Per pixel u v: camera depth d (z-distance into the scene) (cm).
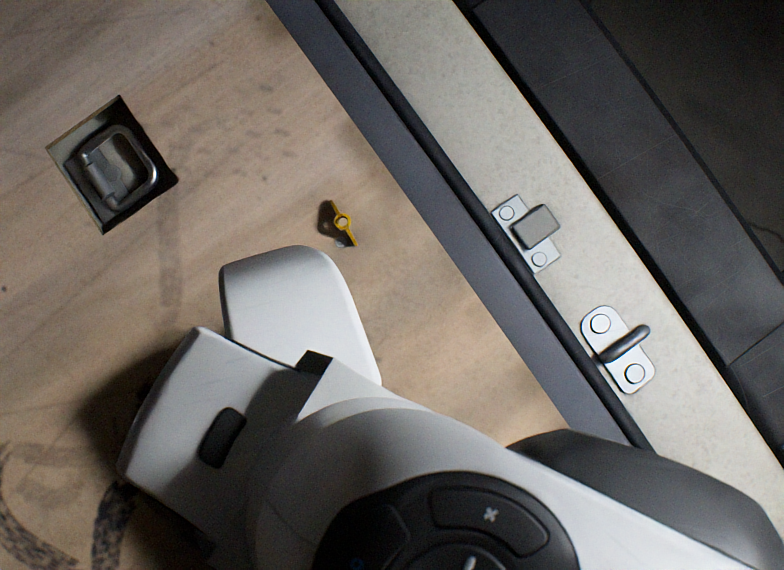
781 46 161.6
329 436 40.3
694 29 163.0
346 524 34.6
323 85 103.6
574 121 107.8
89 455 101.7
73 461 101.7
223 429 47.6
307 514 36.1
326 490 36.2
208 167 103.6
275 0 106.1
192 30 105.1
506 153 105.6
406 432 37.5
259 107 103.9
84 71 105.6
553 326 101.6
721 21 162.8
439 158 103.9
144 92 104.9
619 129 107.3
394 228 101.7
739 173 160.2
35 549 101.1
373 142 103.9
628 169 106.8
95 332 102.9
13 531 101.5
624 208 106.5
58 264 103.8
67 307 103.3
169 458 47.8
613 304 103.3
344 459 37.1
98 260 103.5
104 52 105.6
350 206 102.2
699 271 105.2
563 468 39.2
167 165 107.4
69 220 104.2
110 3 106.1
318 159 102.9
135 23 105.7
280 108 103.7
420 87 106.9
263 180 103.1
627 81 107.7
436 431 37.5
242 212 103.0
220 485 47.3
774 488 100.0
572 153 108.4
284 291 54.3
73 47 105.9
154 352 102.2
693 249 105.5
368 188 102.3
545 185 105.0
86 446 101.8
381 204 102.0
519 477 34.6
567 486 38.2
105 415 102.0
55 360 102.9
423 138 104.2
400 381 100.2
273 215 102.7
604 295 103.4
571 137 107.6
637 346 102.4
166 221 103.4
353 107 104.4
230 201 103.1
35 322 103.4
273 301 54.2
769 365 104.2
